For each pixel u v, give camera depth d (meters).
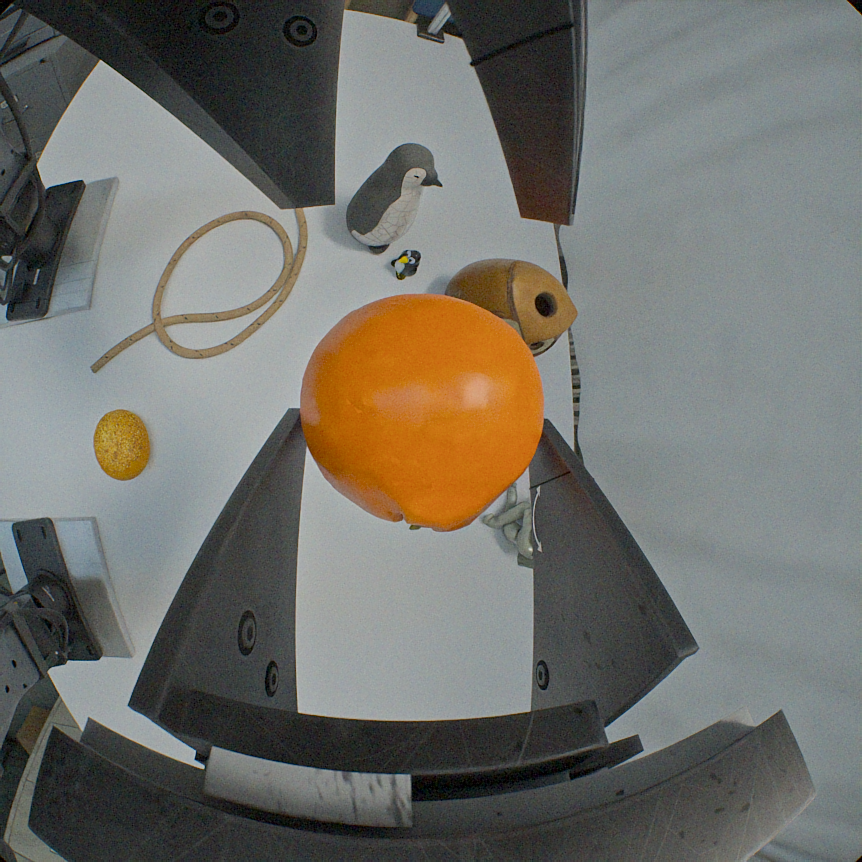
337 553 0.411
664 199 0.355
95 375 0.280
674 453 0.413
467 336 0.065
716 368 0.352
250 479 0.063
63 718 0.458
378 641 0.435
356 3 0.637
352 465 0.070
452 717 0.493
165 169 0.287
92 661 0.258
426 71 0.433
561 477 0.078
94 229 0.246
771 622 0.259
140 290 0.298
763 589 0.282
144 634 0.301
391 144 0.417
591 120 0.419
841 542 0.189
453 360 0.063
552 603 0.076
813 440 0.231
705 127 0.256
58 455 0.259
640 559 0.050
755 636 0.274
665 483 0.437
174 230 0.308
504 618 0.524
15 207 0.112
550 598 0.077
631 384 0.480
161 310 0.313
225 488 0.355
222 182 0.326
